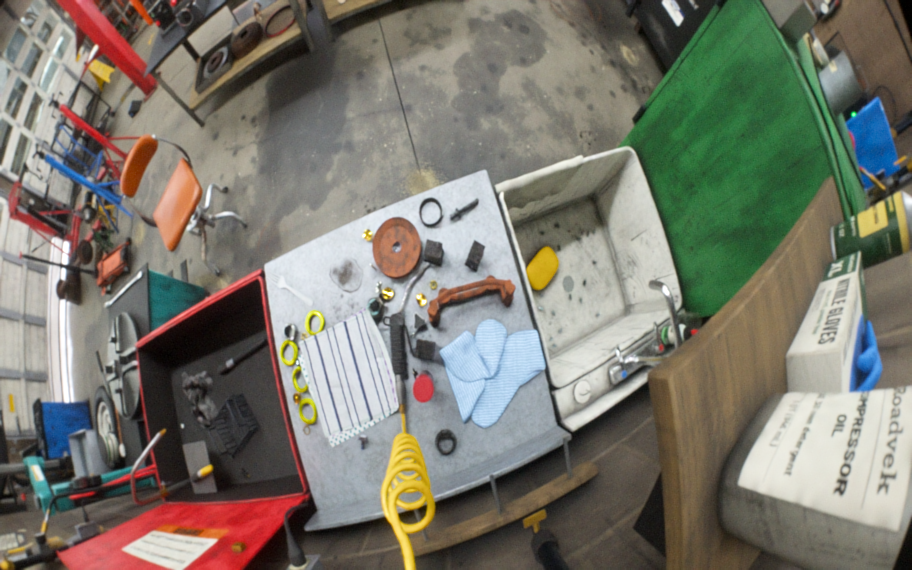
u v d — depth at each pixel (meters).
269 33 1.767
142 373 0.732
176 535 0.421
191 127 1.918
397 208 0.783
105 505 0.673
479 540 0.438
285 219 1.741
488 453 0.685
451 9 1.998
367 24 1.989
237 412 0.884
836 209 0.145
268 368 0.911
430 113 1.832
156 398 0.779
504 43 1.931
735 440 0.117
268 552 0.519
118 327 0.959
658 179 0.769
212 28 2.149
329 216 1.736
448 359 0.706
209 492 0.741
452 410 0.703
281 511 0.577
